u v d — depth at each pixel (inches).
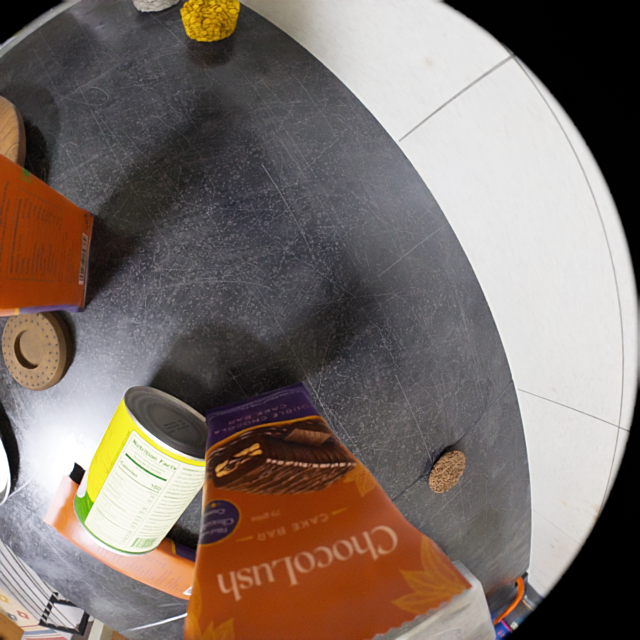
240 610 2.39
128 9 6.80
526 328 8.42
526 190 5.30
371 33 5.40
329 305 9.26
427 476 10.52
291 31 7.63
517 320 8.75
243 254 8.84
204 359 9.12
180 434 7.39
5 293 3.82
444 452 10.45
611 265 3.45
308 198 8.79
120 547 6.59
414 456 10.29
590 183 2.98
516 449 11.12
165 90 7.84
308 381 9.49
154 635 10.71
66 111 7.52
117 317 8.73
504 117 4.30
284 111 8.32
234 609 2.41
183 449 6.74
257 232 8.79
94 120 7.74
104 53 7.22
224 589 2.64
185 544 9.92
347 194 8.87
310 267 9.06
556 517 9.56
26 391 8.69
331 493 3.69
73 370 8.78
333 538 2.92
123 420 6.64
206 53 7.71
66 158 7.84
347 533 2.94
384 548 2.65
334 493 3.67
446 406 10.16
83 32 6.78
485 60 3.33
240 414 7.38
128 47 7.30
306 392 8.37
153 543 7.18
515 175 5.34
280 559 2.84
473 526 11.51
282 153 8.53
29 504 9.19
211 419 7.58
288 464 4.74
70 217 5.78
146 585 10.10
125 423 6.57
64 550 9.59
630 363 3.54
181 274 8.75
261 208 8.71
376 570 2.48
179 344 9.00
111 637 41.32
